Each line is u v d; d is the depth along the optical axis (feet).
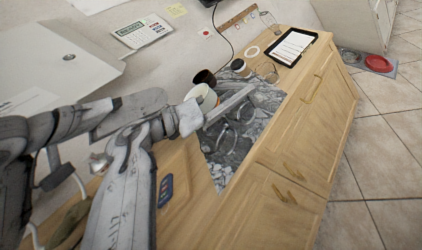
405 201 1.940
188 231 0.910
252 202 1.206
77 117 0.832
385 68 3.509
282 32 2.679
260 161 1.274
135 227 0.601
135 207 0.648
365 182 2.196
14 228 0.713
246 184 1.199
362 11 3.384
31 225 1.156
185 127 1.042
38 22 1.145
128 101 1.230
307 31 2.296
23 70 1.084
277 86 1.646
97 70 1.323
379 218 1.899
